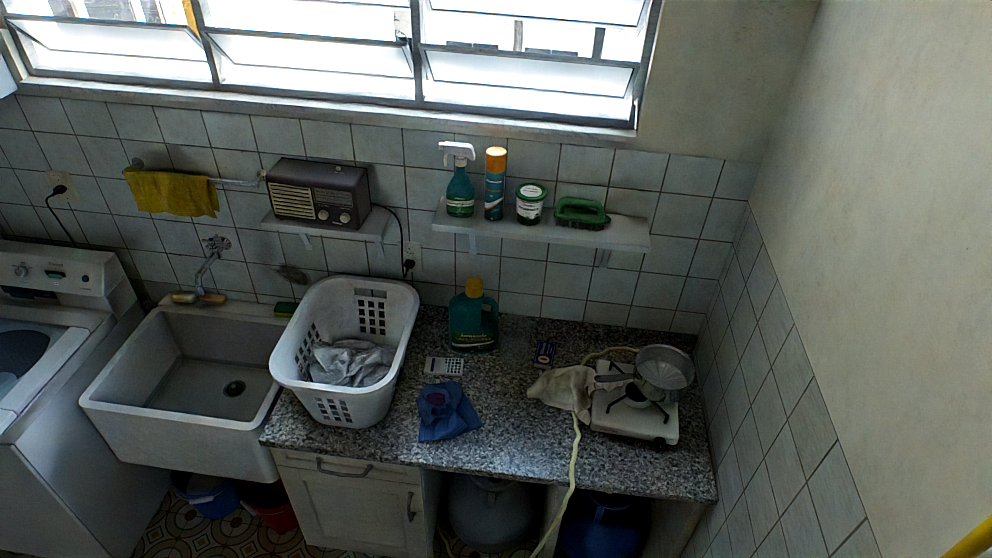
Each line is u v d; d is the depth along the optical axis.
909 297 0.883
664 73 1.452
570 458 1.683
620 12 1.431
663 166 1.609
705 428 1.784
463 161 1.565
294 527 2.349
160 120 1.701
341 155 1.707
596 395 1.785
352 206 1.627
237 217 1.904
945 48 0.855
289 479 1.860
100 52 1.690
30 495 1.824
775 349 1.353
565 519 2.152
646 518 2.167
